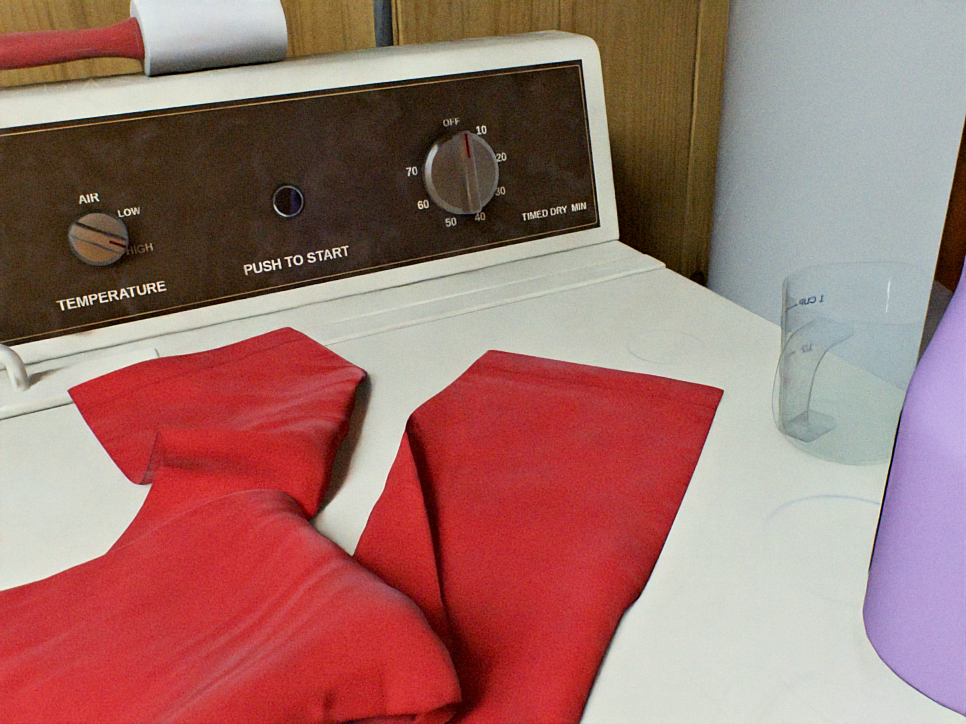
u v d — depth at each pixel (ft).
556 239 2.470
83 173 1.952
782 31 2.389
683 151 3.595
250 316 2.158
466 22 2.988
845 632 1.171
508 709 1.061
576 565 1.279
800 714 1.056
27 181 1.909
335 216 2.201
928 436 0.964
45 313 1.966
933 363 1.015
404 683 0.960
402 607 1.008
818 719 1.049
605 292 2.225
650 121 3.468
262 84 2.086
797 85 2.379
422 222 2.298
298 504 1.432
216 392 1.810
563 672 1.080
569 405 1.715
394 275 2.291
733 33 2.675
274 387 1.822
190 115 2.024
